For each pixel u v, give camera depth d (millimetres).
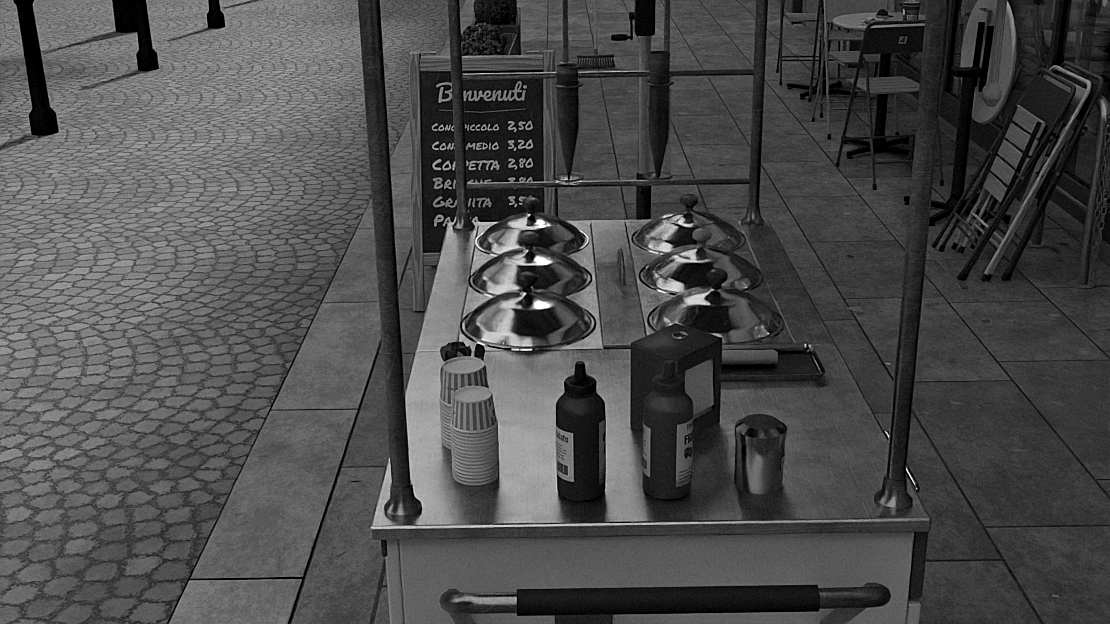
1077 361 4441
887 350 4562
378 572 3265
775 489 1763
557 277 2524
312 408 4193
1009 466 3736
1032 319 4816
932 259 5488
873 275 5308
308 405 4214
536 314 2293
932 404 4138
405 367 4493
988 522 3444
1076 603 3084
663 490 1740
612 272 2611
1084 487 3612
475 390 1801
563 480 1746
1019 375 4339
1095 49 7225
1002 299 5021
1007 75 5595
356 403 4221
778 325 2327
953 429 3967
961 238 5750
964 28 7994
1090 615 3037
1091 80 9073
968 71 5819
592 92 8984
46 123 8015
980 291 5109
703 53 10395
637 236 2827
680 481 1737
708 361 1917
